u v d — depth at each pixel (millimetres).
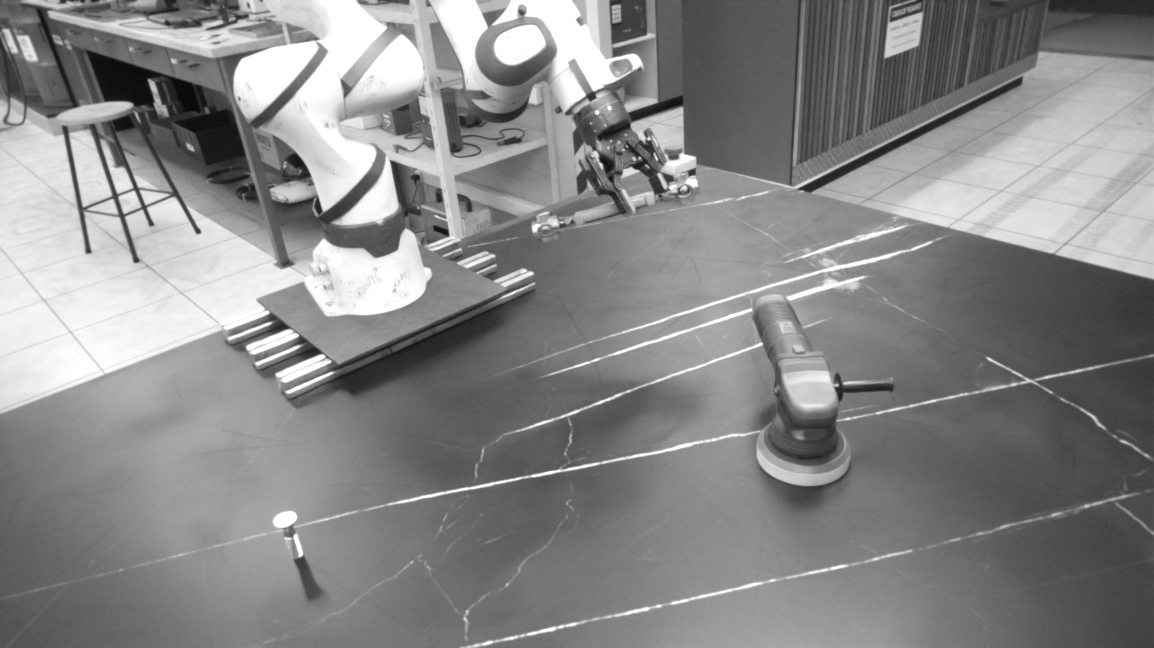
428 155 2661
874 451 915
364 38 1087
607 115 1128
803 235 1448
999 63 4580
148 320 3046
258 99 1041
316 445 1002
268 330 1278
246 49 2993
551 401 1049
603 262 1409
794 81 3271
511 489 903
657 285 1317
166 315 3072
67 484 970
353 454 981
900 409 980
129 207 4222
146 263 3538
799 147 3410
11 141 5671
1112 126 4206
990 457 892
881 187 3690
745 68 3419
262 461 982
